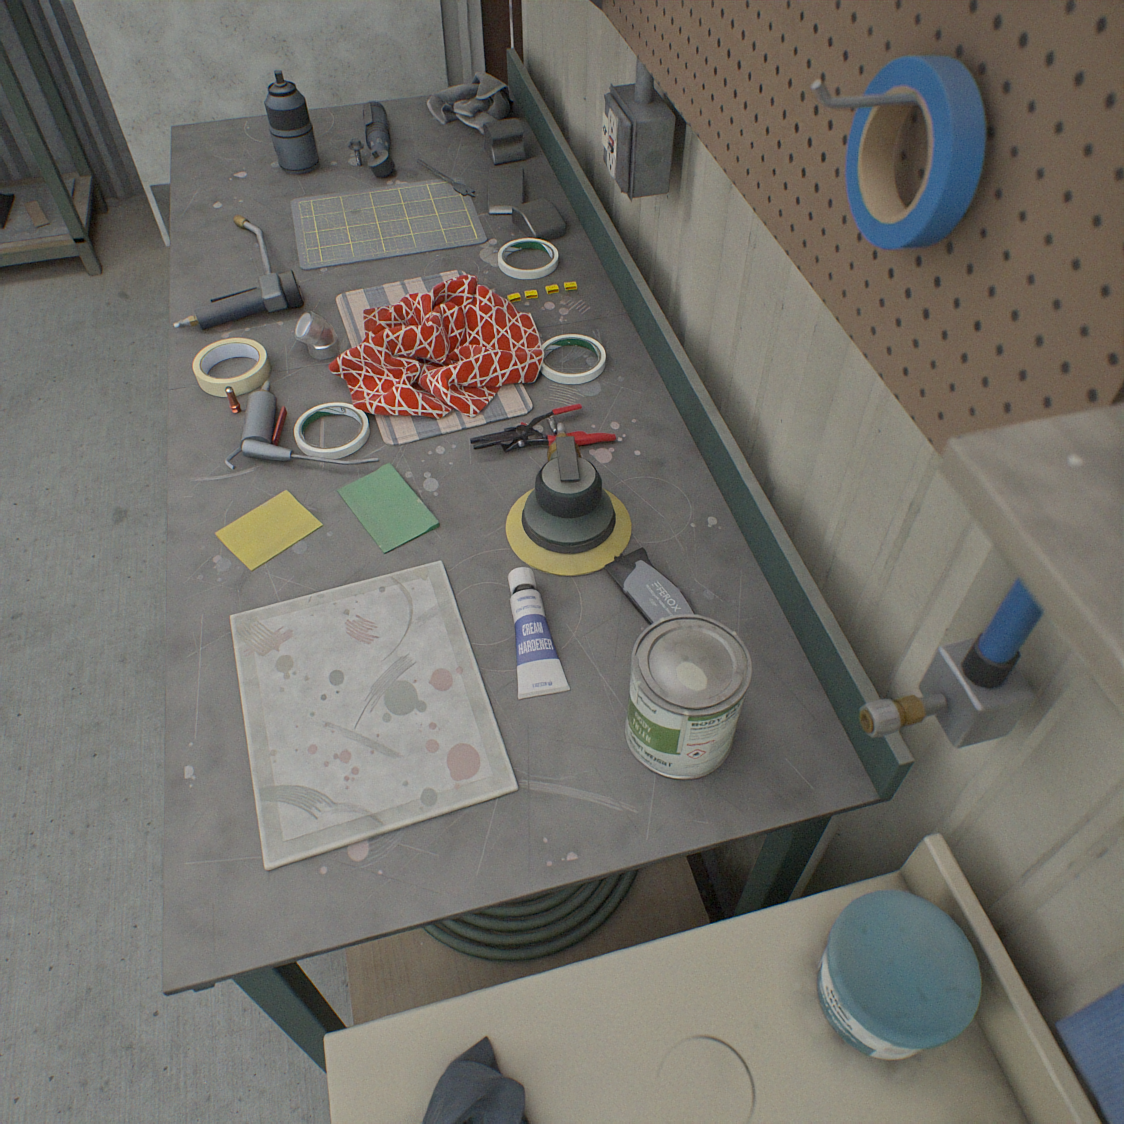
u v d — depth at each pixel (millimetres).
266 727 918
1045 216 513
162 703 1978
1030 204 522
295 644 981
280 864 831
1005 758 764
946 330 621
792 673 965
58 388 2643
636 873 1510
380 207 1554
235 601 1027
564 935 1456
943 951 740
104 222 3212
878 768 864
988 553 698
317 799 868
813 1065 766
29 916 1691
